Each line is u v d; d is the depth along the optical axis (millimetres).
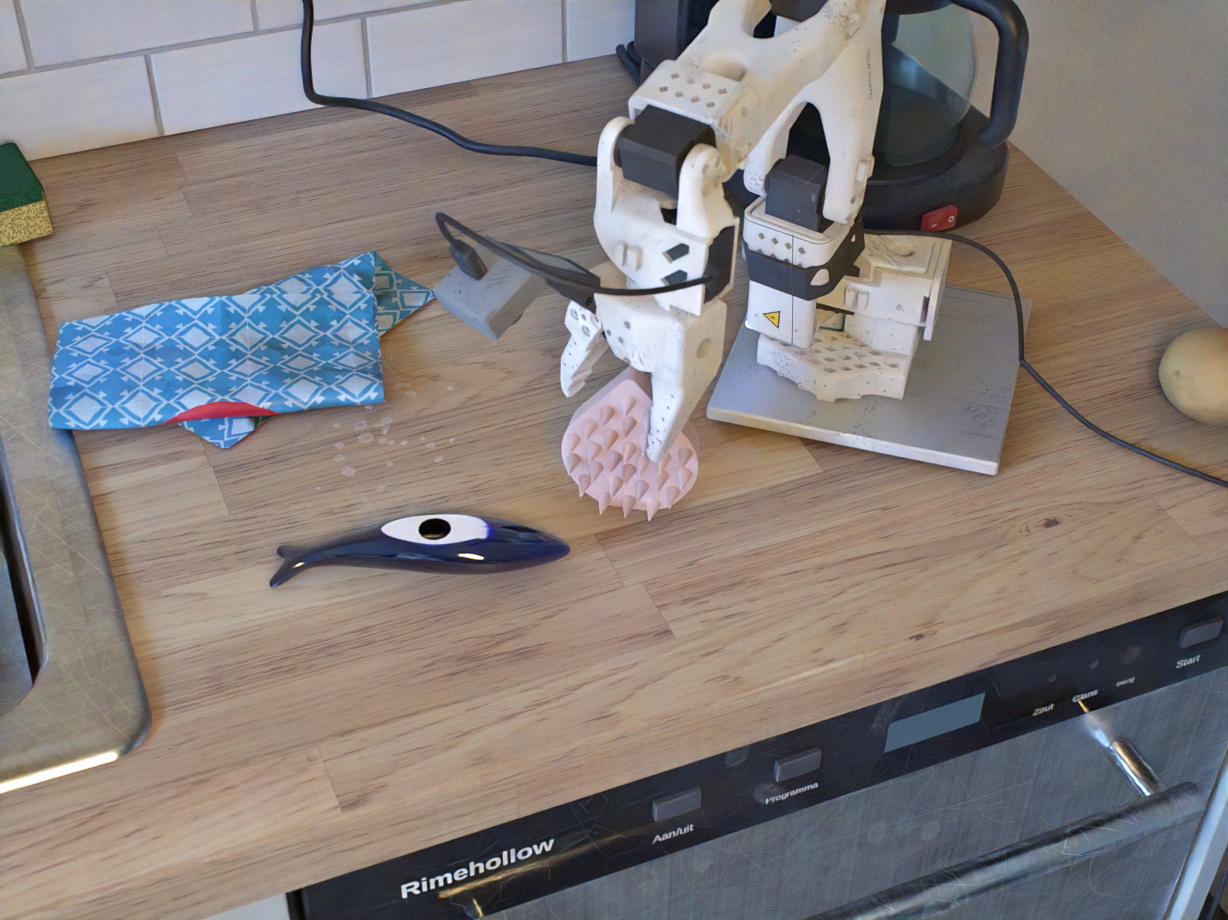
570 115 1232
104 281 1068
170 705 808
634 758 817
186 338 997
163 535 895
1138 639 976
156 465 937
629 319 792
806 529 906
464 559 858
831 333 990
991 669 936
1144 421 979
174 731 796
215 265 1083
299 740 793
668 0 1145
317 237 1108
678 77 780
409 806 773
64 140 1174
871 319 970
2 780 768
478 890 876
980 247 938
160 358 981
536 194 1151
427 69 1249
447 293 761
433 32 1232
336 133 1208
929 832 1023
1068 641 949
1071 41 1485
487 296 753
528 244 1106
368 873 832
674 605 862
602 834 888
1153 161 1616
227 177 1162
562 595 866
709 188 758
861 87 863
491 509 914
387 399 983
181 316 1008
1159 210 1661
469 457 946
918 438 947
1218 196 1682
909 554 893
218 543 891
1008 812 1045
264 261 1087
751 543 897
